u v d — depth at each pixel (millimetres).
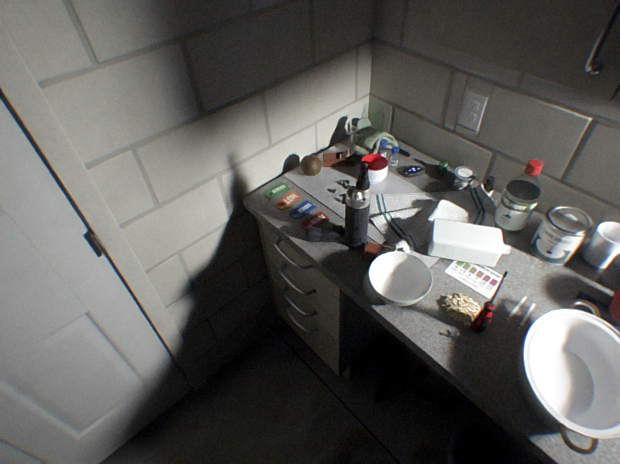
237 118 1177
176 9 904
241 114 1180
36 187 905
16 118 812
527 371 821
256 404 1760
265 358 1903
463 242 1071
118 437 1616
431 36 876
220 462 1612
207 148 1161
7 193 872
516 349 940
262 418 1719
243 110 1177
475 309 1012
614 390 837
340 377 1825
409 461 1586
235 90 1121
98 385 1384
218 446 1653
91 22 808
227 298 1615
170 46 939
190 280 1412
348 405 1740
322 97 1374
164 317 1399
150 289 1284
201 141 1134
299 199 1326
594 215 1130
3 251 931
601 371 874
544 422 831
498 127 1208
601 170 1054
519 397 867
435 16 846
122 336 1333
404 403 1736
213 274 1476
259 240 1556
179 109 1038
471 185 1322
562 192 1165
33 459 1371
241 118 1187
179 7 906
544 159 1153
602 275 1047
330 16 1213
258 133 1263
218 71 1055
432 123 1387
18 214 910
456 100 1268
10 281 979
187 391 1785
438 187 1337
